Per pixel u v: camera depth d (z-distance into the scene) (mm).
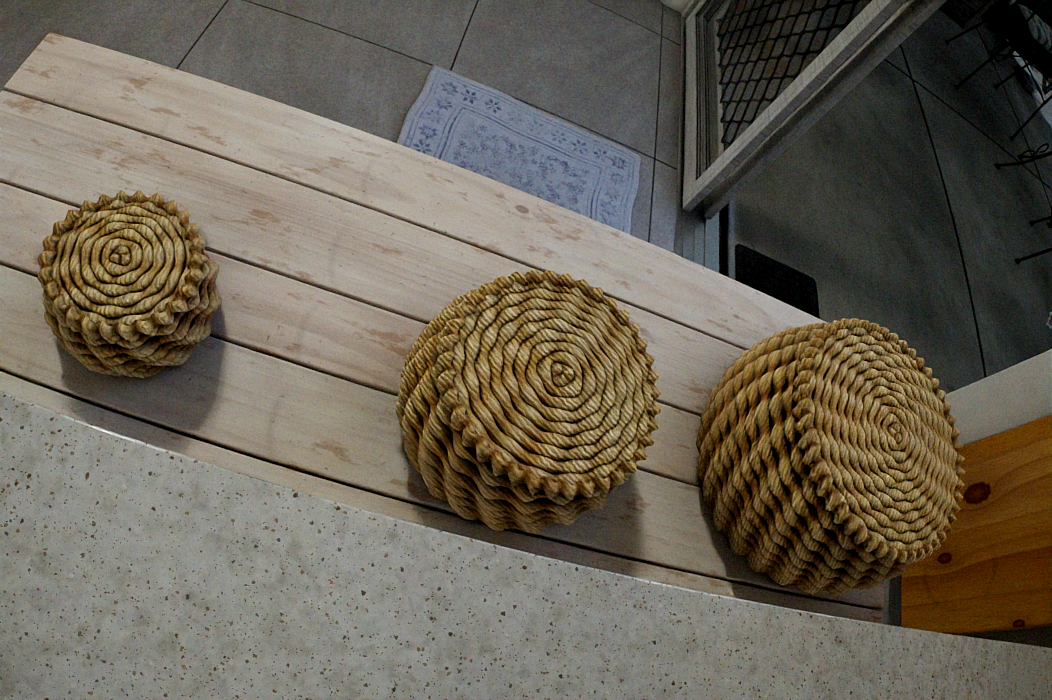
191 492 217
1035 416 502
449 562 240
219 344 374
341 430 381
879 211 2052
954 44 3221
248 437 360
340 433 380
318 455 371
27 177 364
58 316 292
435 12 1638
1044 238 2648
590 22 1858
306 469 366
